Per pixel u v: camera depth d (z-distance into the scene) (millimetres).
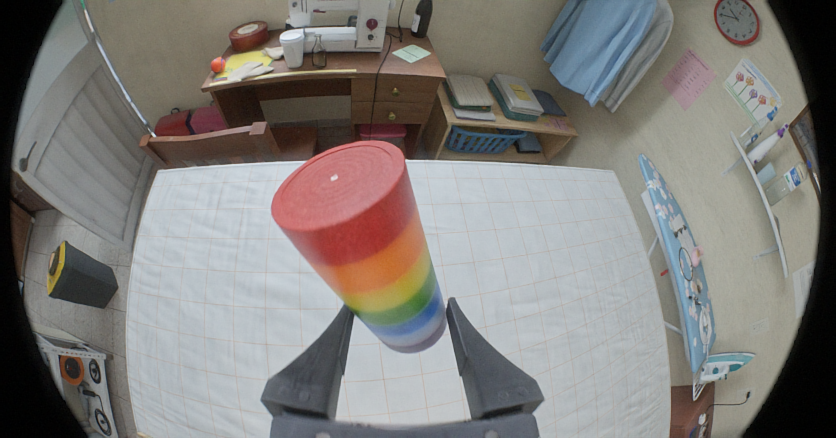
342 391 293
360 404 288
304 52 849
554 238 492
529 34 1187
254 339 300
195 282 312
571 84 1082
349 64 862
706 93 572
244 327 305
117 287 777
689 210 756
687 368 587
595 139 1363
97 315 623
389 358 333
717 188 593
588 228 526
